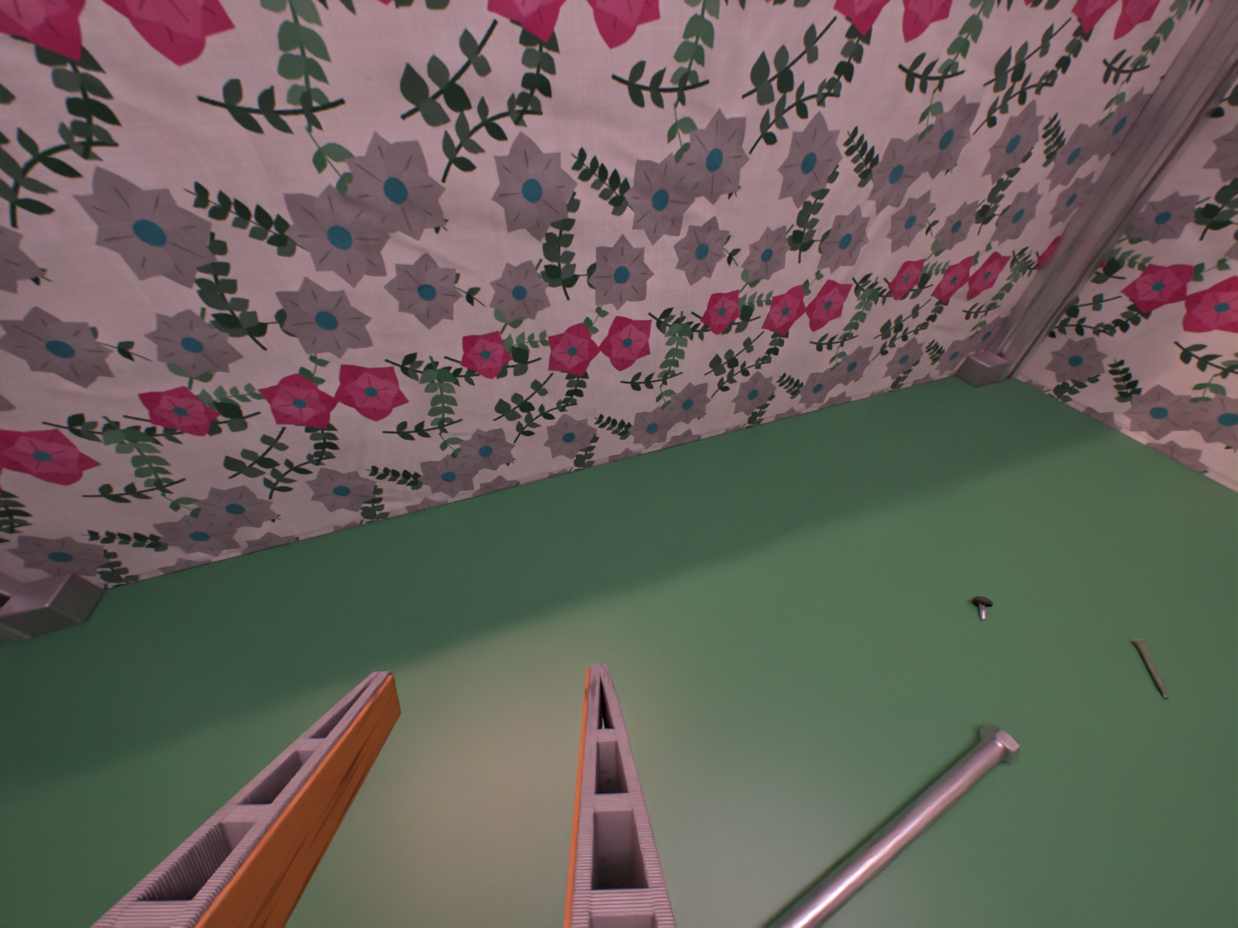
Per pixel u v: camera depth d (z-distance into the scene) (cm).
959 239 44.7
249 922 5.8
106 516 34.9
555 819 26.0
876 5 28.4
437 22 22.6
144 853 25.3
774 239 37.7
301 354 31.5
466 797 27.0
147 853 25.3
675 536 41.9
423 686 32.1
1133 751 27.4
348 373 33.5
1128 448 48.9
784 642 33.7
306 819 7.0
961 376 60.6
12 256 23.2
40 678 33.4
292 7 20.7
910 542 40.3
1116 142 42.7
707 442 52.4
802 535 41.4
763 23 27.1
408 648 34.4
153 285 26.0
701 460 50.0
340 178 25.6
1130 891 22.7
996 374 58.5
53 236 23.2
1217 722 28.3
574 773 27.8
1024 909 22.4
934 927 22.1
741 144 31.6
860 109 32.6
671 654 33.3
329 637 35.3
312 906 23.5
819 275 42.0
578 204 30.8
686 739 29.0
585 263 33.8
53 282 24.4
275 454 36.1
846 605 35.8
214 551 40.7
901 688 30.8
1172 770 26.5
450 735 29.6
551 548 41.3
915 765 27.4
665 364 43.2
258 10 20.4
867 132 34.0
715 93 28.9
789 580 37.8
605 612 36.1
